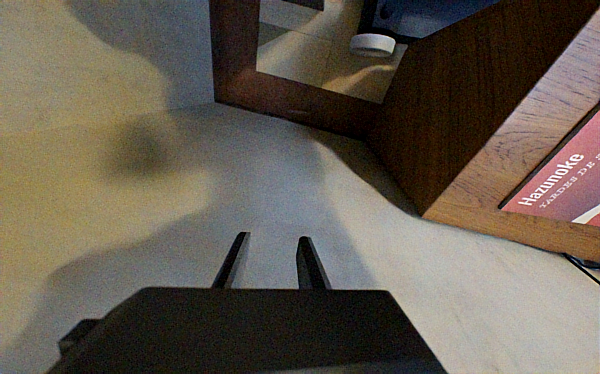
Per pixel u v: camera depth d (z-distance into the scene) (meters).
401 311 0.057
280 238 0.269
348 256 0.269
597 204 0.299
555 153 0.265
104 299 0.160
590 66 0.210
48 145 0.329
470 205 0.343
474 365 0.181
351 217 0.356
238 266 0.080
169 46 0.616
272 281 0.210
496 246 0.385
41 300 0.148
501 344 0.205
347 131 1.044
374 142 0.780
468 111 0.333
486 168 0.298
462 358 0.184
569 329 0.243
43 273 0.165
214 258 0.218
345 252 0.274
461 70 0.376
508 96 0.267
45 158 0.297
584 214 0.313
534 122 0.251
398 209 0.426
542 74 0.222
